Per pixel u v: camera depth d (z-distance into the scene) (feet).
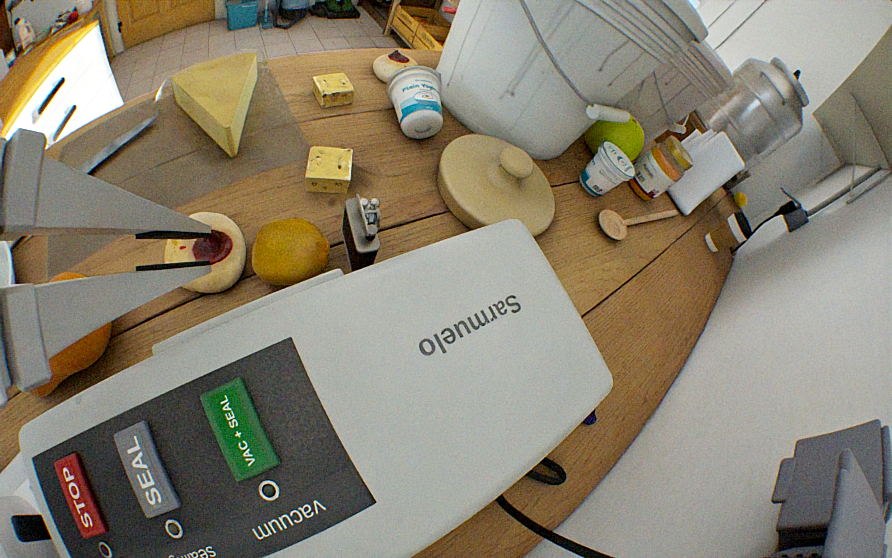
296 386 0.393
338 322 0.450
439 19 5.951
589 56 0.711
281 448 0.354
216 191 0.693
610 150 1.130
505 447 0.468
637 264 1.256
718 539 0.346
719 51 2.297
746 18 1.643
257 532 0.293
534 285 0.611
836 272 0.653
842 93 0.598
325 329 0.439
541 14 0.643
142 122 0.617
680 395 1.002
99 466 0.216
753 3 1.401
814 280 0.790
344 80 0.926
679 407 0.933
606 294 1.095
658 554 0.425
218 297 0.619
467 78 0.972
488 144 1.030
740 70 1.275
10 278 0.251
